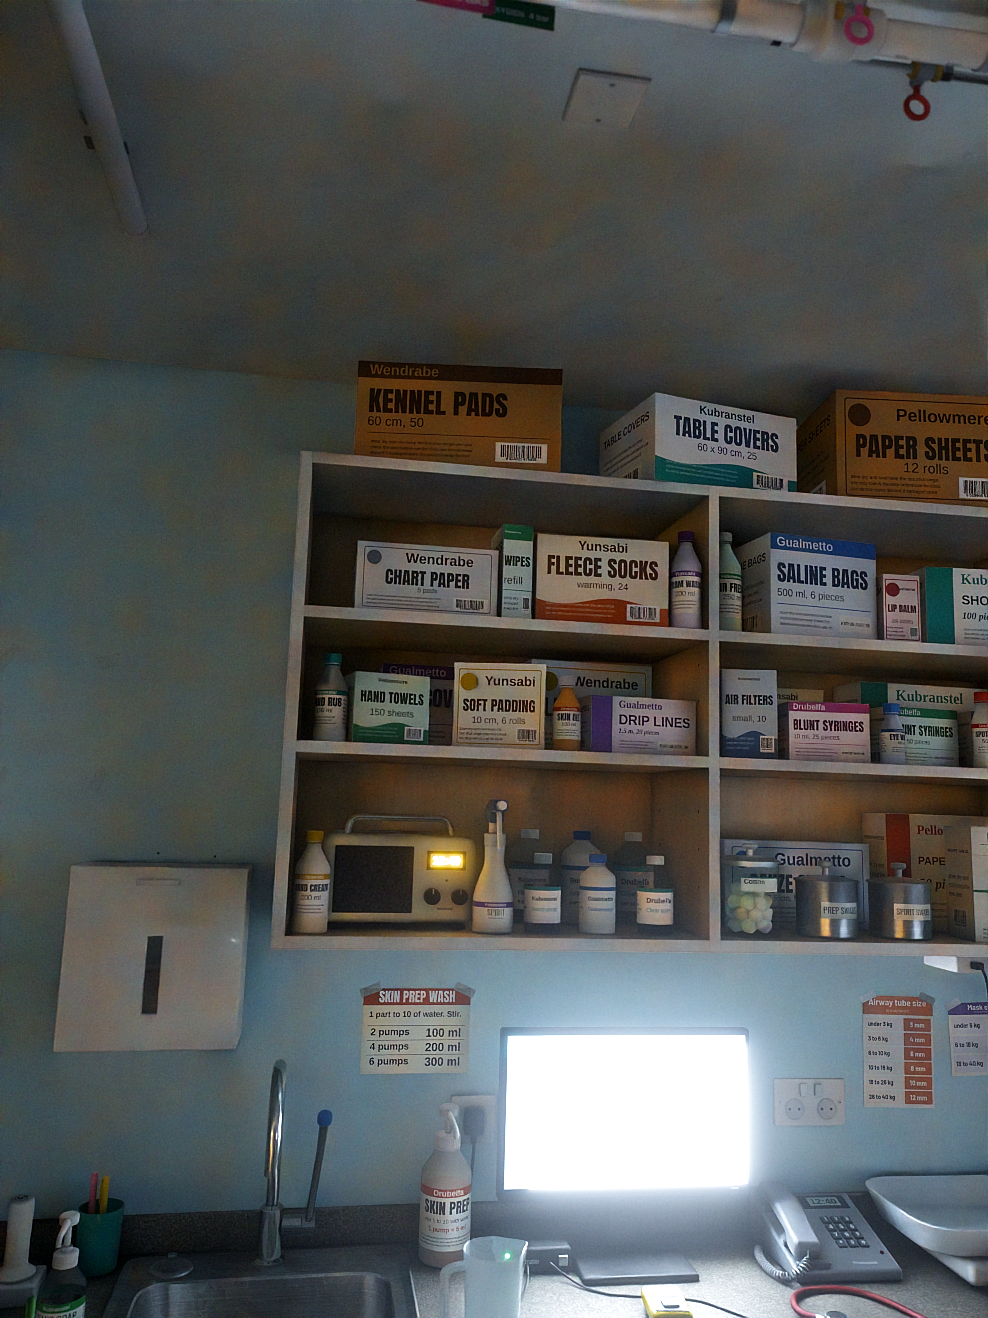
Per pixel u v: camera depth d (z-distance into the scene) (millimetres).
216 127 1298
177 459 1978
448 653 2006
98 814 1864
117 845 1862
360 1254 1780
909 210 1430
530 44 1143
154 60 1188
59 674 1887
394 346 1887
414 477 1758
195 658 1931
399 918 1706
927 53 1074
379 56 1168
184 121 1290
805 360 1896
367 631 1786
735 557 1848
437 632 1774
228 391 2013
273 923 1584
